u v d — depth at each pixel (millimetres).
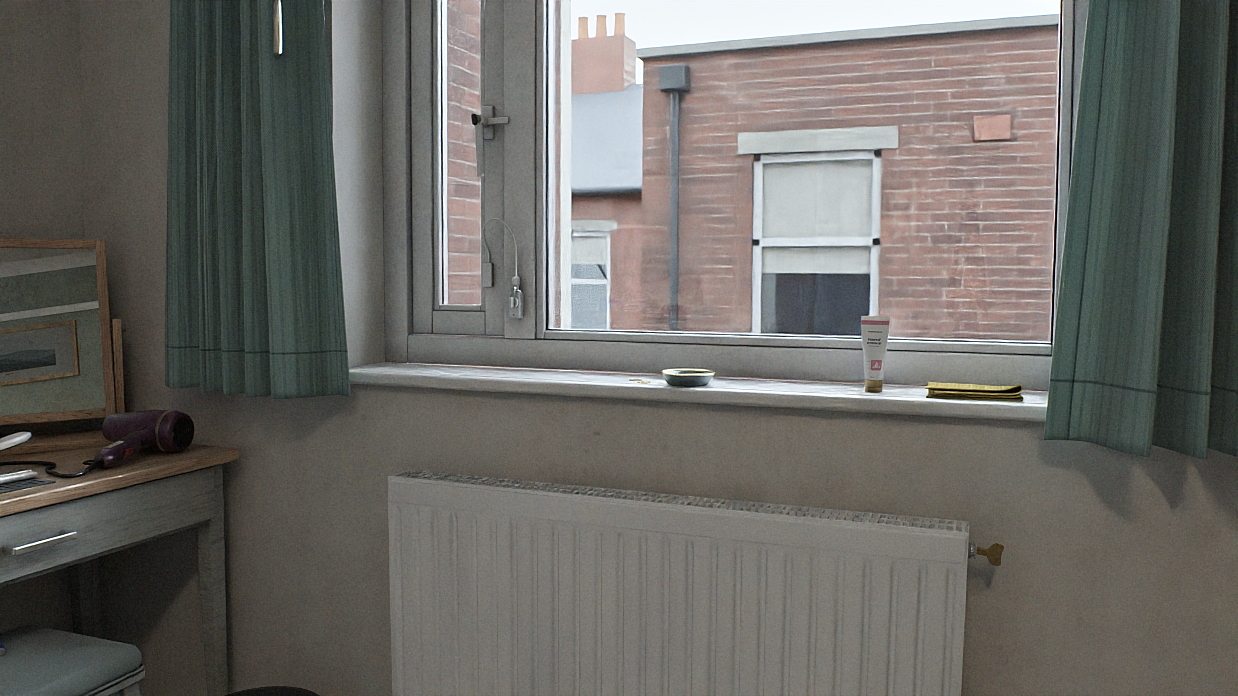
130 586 2118
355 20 1865
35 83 1963
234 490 1976
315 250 1742
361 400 1834
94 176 2070
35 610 2002
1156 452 1321
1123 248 1227
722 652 1472
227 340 1760
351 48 1857
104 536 1617
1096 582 1362
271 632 1966
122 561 2122
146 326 2040
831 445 1496
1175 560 1320
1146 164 1182
